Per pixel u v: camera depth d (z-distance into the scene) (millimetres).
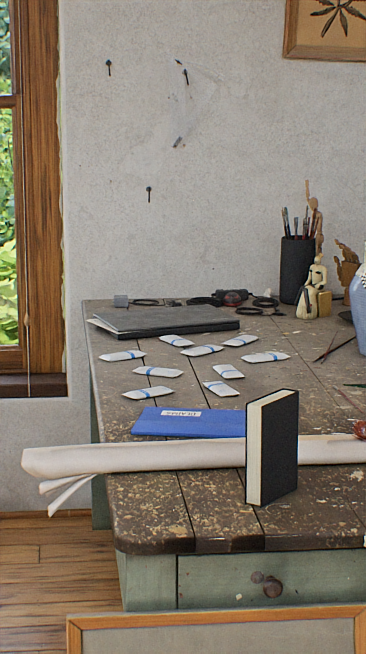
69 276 4466
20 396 4532
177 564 2454
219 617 2454
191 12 4322
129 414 3149
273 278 4540
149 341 3865
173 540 2396
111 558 4277
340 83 4419
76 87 4335
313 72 4403
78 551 4333
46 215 4545
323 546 2425
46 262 4580
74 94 4340
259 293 4546
